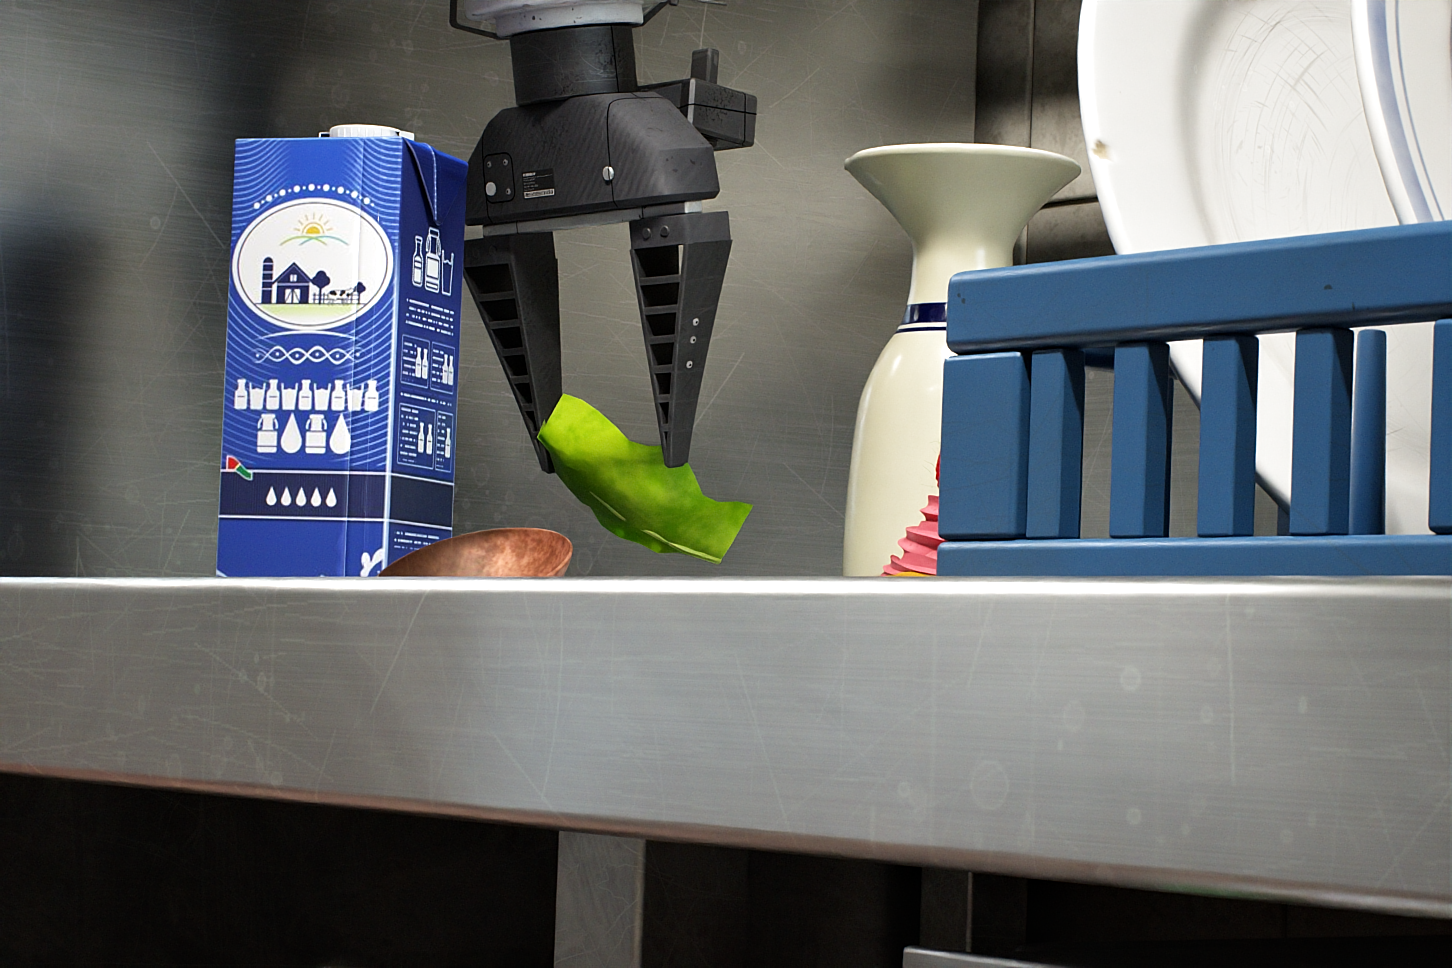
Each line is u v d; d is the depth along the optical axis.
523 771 0.941
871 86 1.799
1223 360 0.829
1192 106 0.924
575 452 1.511
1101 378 1.778
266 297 1.404
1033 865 0.780
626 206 1.472
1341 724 0.708
